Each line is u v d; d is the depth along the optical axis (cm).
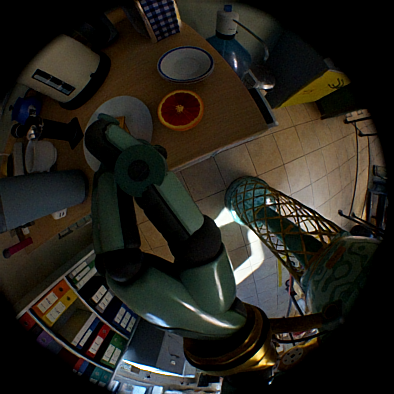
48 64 6.8
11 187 8.1
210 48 16.0
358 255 8.2
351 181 80.8
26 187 10.8
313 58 18.6
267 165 100.3
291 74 42.2
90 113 22.3
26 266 44.2
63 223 30.3
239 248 119.7
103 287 79.4
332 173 87.2
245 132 19.7
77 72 13.3
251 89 47.9
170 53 15.7
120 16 11.2
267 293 129.0
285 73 46.1
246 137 20.0
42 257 61.6
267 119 51.6
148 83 19.6
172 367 48.9
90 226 127.5
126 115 21.2
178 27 13.1
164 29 12.8
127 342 61.4
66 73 11.6
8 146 26.2
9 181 8.0
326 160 86.2
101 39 11.1
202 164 108.2
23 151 28.6
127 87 20.2
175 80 17.0
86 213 27.7
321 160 87.8
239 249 119.9
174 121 17.6
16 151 24.0
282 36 22.0
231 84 17.9
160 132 21.7
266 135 94.7
